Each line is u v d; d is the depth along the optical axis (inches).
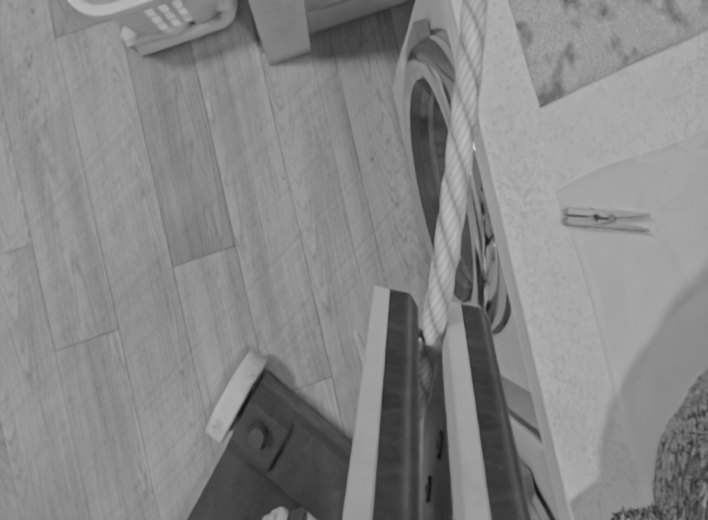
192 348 51.91
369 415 2.54
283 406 44.74
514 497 2.25
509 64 16.48
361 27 53.08
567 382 16.27
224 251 52.22
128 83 52.43
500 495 2.25
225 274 52.16
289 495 44.39
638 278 16.35
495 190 16.44
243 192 52.43
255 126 52.61
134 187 52.19
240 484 45.09
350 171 52.70
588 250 16.33
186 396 51.79
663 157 16.46
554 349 16.29
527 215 16.37
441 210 3.04
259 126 52.62
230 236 52.28
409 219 52.70
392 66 53.05
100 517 51.31
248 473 45.12
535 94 16.48
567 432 16.23
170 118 52.44
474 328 3.30
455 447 2.51
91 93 52.33
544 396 16.27
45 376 51.53
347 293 52.38
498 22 16.51
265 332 52.13
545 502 32.68
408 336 3.13
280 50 50.27
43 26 52.40
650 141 16.52
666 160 16.46
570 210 15.91
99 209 52.06
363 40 53.06
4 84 52.17
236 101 52.63
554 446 16.28
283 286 52.29
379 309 3.33
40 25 52.39
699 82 16.60
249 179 52.47
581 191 16.37
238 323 52.07
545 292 16.33
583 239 16.34
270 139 52.62
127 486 51.44
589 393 16.28
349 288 52.40
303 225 52.46
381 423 2.50
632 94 16.54
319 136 52.71
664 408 16.26
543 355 16.28
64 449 51.40
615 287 16.32
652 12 16.53
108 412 51.58
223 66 52.69
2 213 51.84
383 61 53.05
